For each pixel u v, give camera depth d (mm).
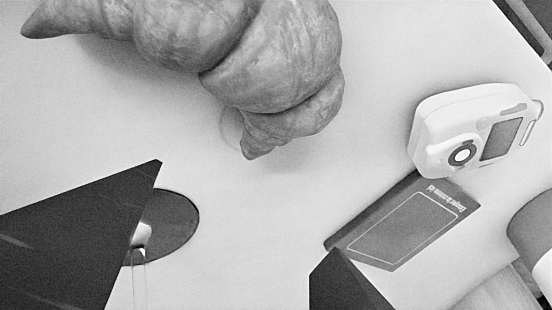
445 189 371
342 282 99
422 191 359
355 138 299
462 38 273
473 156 292
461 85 303
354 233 364
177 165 256
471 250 505
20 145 211
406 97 291
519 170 418
